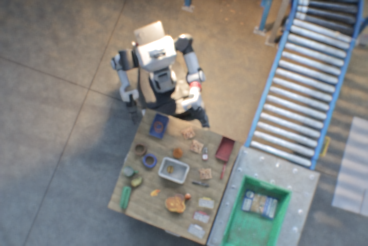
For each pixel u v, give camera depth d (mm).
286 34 4315
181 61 4950
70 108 4906
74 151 4820
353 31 4288
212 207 3865
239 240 3981
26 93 4956
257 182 3943
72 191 4746
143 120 4030
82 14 5094
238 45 4956
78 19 5085
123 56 3497
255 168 4102
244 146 4300
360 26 4521
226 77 4898
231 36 4978
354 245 4537
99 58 4994
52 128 4874
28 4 5142
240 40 4965
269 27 4977
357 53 4887
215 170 3926
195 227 3819
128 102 3826
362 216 4584
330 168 4681
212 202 3855
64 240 4660
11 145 4859
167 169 3901
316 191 4646
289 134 4137
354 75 4845
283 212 3844
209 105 4850
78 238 4658
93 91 4929
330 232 4569
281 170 4089
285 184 4066
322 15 4336
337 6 4336
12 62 5026
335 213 4600
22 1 5151
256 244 3969
